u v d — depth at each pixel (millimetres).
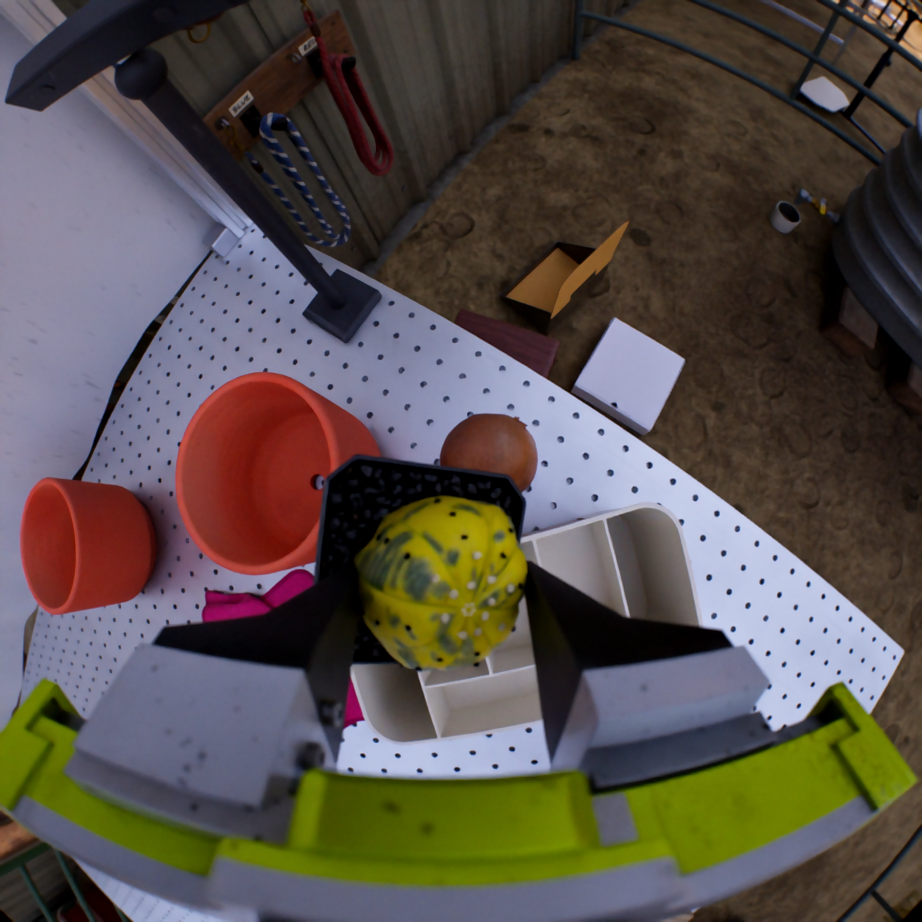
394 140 1100
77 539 278
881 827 766
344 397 381
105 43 81
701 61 1381
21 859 538
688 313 1233
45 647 408
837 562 1042
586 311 1282
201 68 504
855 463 1073
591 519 232
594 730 59
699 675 64
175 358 422
